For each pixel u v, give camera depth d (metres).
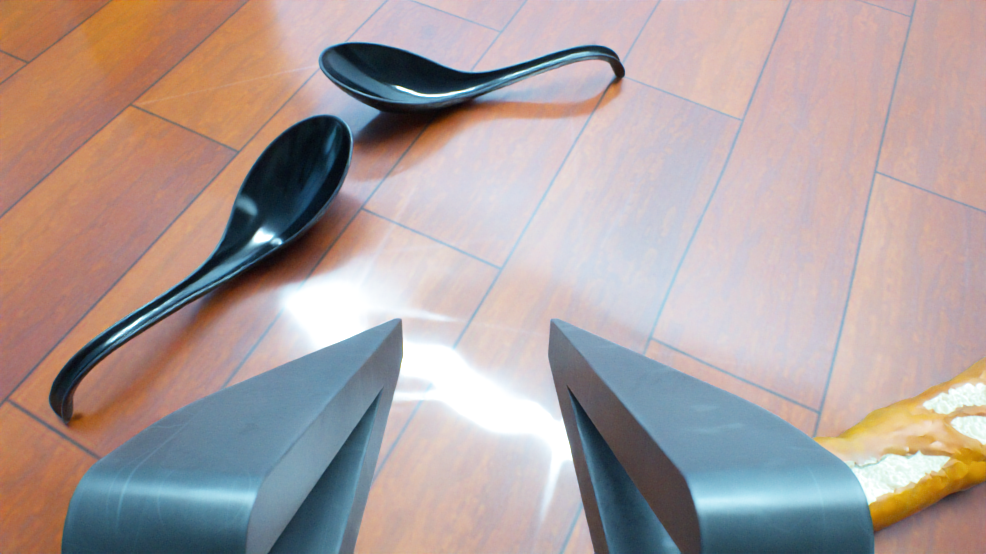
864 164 0.354
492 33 0.399
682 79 0.383
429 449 0.262
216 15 0.398
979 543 0.250
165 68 0.372
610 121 0.363
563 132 0.357
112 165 0.333
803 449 0.078
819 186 0.344
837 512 0.070
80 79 0.365
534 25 0.404
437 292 0.301
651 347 0.290
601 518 0.109
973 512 0.256
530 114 0.363
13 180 0.325
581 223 0.325
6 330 0.282
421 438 0.264
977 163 0.358
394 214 0.323
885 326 0.300
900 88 0.388
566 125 0.360
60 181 0.326
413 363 0.281
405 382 0.277
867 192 0.343
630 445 0.091
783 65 0.394
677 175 0.344
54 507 0.244
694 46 0.400
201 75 0.370
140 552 0.067
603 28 0.405
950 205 0.341
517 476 0.258
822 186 0.344
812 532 0.070
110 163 0.333
